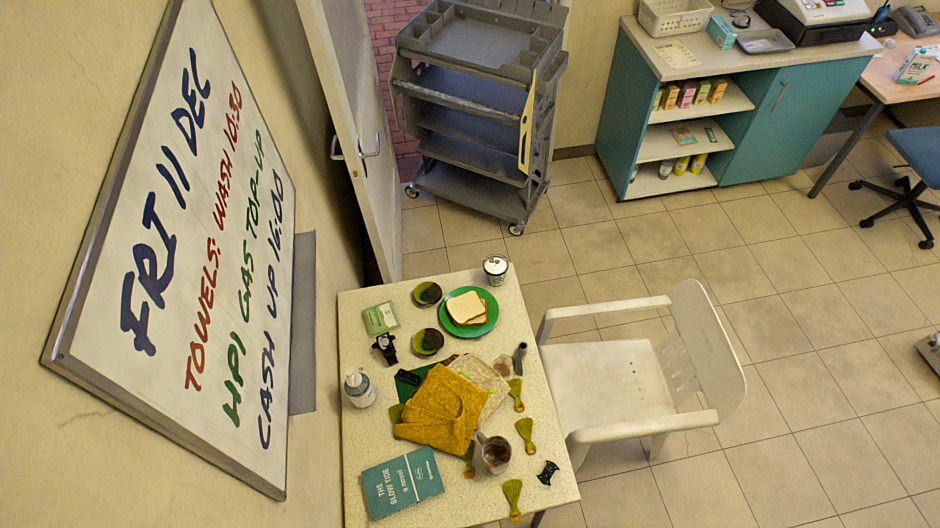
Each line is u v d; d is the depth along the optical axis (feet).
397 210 8.954
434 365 5.079
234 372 2.537
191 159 2.455
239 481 2.488
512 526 6.364
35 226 1.453
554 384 6.063
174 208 2.203
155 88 2.211
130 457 1.699
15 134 1.435
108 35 1.994
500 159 8.752
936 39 8.796
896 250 9.023
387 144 8.743
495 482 4.420
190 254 2.280
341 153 8.101
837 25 7.360
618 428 5.111
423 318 5.415
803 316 8.202
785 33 7.631
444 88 8.021
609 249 9.036
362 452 4.574
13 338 1.313
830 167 9.157
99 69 1.896
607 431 5.093
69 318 1.464
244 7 3.973
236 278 2.770
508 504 4.314
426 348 5.167
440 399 4.625
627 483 6.670
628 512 6.460
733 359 5.058
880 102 7.975
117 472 1.623
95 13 1.929
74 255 1.595
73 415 1.476
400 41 7.155
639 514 6.446
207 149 2.669
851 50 7.510
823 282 8.605
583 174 10.192
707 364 5.406
